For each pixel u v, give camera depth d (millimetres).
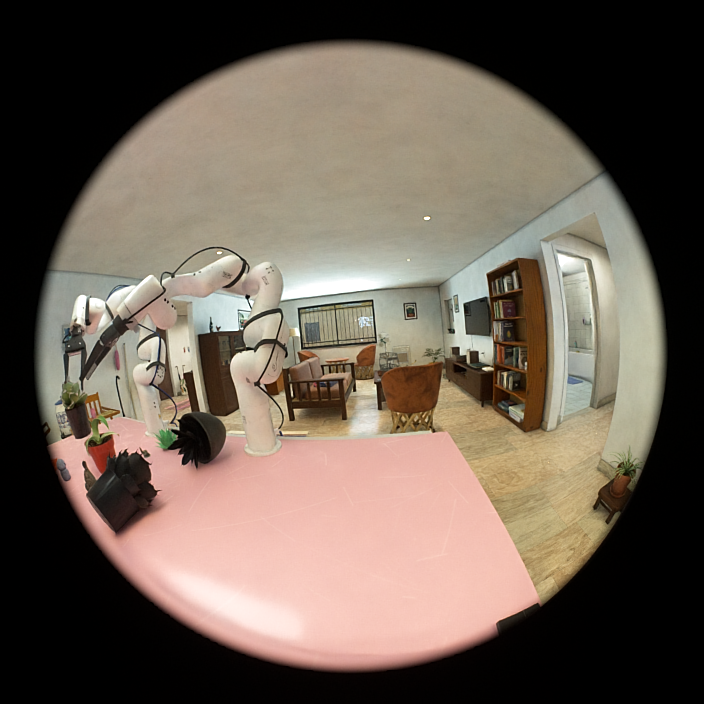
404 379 2299
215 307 4244
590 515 559
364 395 4630
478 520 302
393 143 975
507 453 1789
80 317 324
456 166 1144
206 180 1024
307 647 88
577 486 915
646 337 490
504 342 2519
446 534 292
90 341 1404
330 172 1280
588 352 3320
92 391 1393
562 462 1297
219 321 4384
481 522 294
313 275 4239
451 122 694
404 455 599
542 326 1931
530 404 2029
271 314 710
